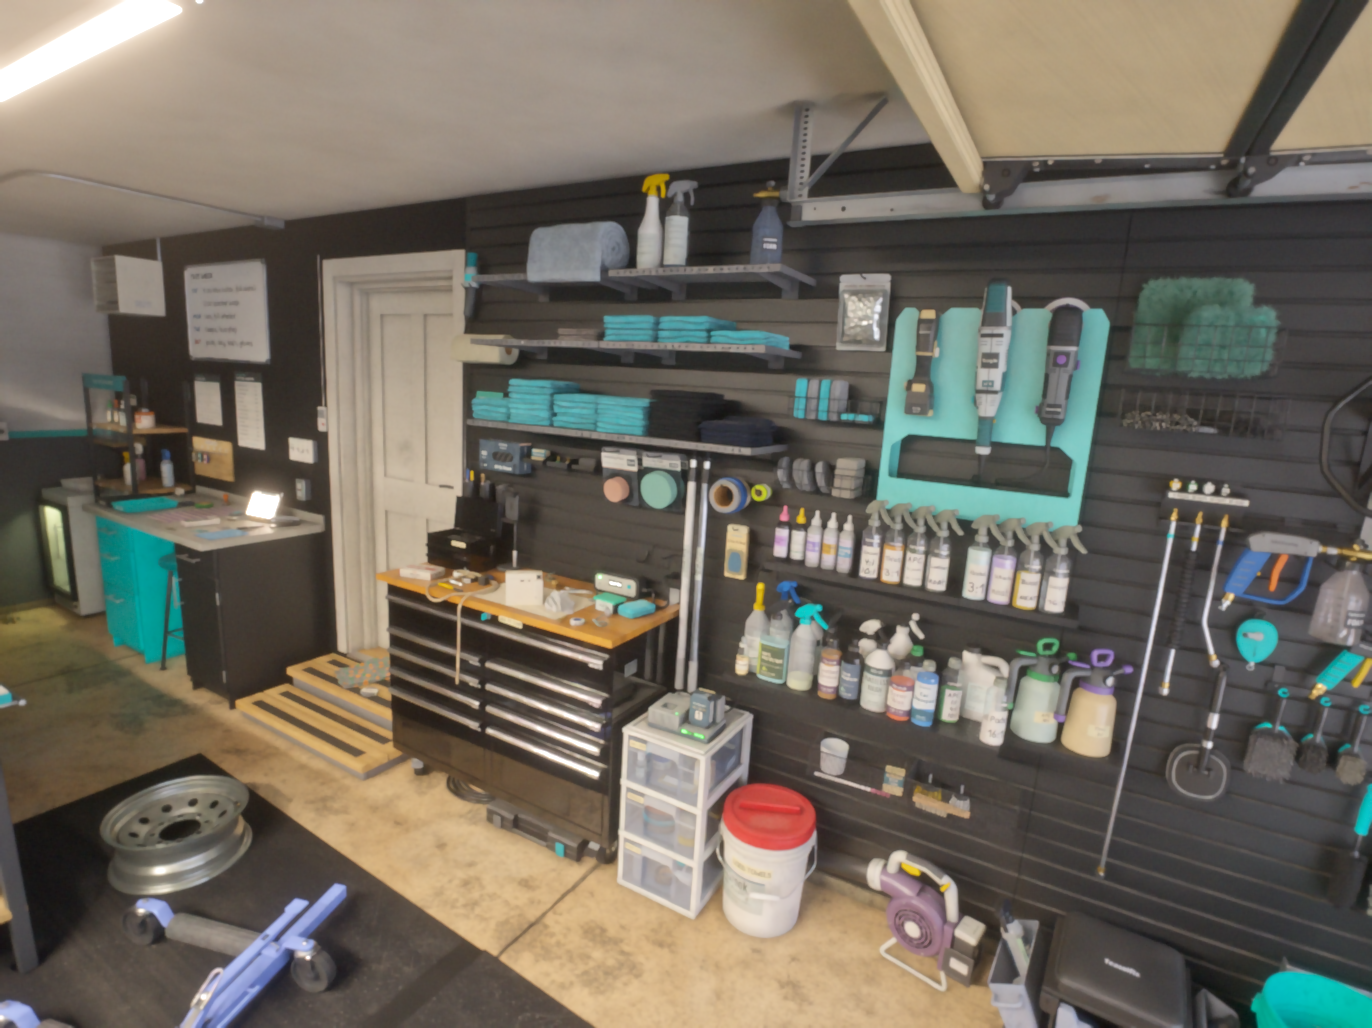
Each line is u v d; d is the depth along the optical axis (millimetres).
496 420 2664
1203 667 1840
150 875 2258
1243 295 1658
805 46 1483
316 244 3504
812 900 2440
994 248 1953
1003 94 1166
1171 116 1161
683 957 2160
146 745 3131
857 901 2446
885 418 2176
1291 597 1635
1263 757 1753
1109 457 1884
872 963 2175
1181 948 1957
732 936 2256
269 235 3698
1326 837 1749
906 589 2039
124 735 3200
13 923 1870
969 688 2048
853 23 1376
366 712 3360
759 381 2372
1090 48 975
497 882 2435
